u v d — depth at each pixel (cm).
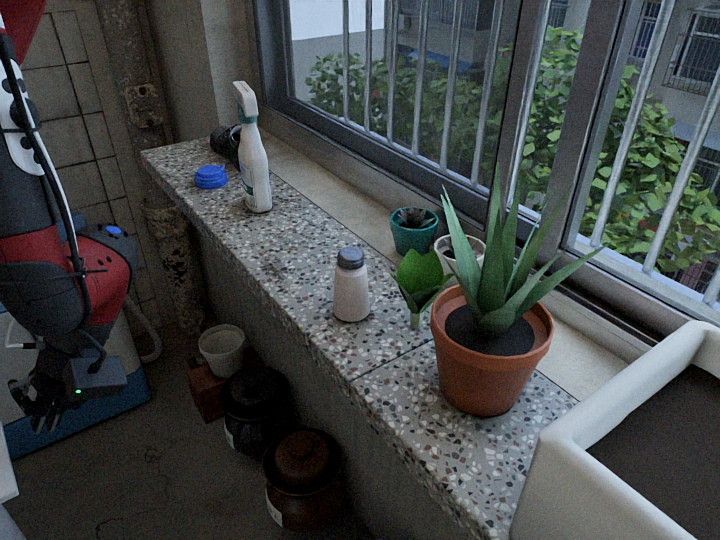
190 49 140.8
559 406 64.9
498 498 54.9
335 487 142.0
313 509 137.1
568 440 41.7
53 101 160.0
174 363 203.9
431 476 57.8
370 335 75.7
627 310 72.2
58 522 151.4
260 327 173.2
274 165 125.3
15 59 49.9
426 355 72.3
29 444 166.6
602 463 45.0
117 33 149.9
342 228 100.8
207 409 176.5
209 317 226.7
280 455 136.0
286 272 88.7
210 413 178.3
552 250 79.6
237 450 160.2
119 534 148.5
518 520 48.6
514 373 57.0
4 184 49.5
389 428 62.8
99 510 154.4
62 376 72.9
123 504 155.9
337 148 115.0
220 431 177.5
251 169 99.7
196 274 207.3
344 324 77.7
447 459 58.7
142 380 180.0
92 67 161.6
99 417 177.0
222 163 126.2
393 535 135.0
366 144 105.9
